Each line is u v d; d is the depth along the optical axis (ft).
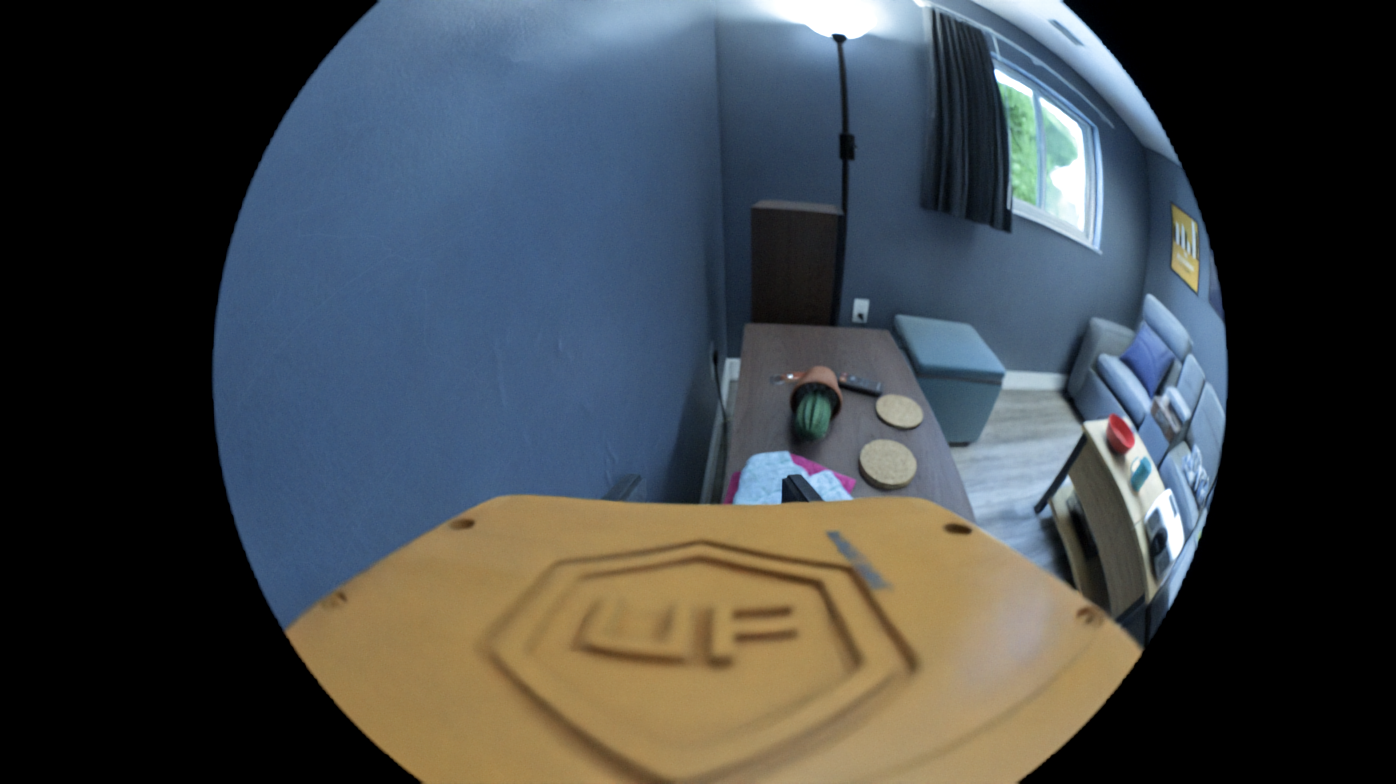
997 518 3.215
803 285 3.196
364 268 0.284
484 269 0.592
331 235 0.195
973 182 3.373
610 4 0.686
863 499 0.213
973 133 2.933
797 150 3.959
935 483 1.588
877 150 3.759
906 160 3.747
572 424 1.025
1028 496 3.334
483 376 0.621
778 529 0.172
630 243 1.424
